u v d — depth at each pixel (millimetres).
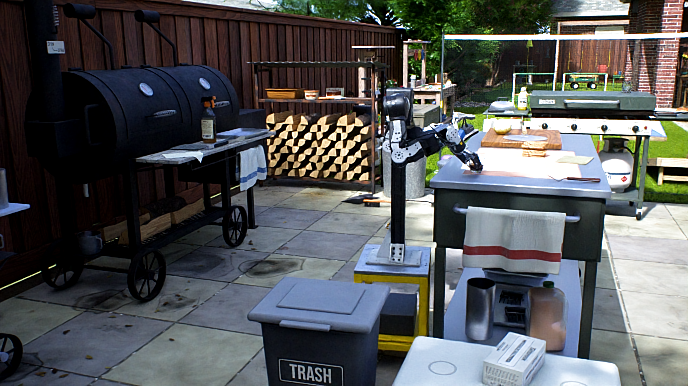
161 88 3614
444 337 2596
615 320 3185
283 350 1943
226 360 2816
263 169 4105
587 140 3342
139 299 3436
